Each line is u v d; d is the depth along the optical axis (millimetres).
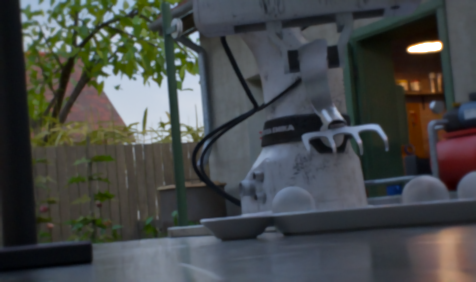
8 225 502
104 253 687
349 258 321
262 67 1278
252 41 1273
